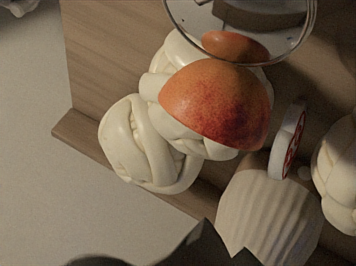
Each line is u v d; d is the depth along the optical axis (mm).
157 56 339
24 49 669
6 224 505
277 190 385
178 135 328
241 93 226
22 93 619
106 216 523
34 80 635
